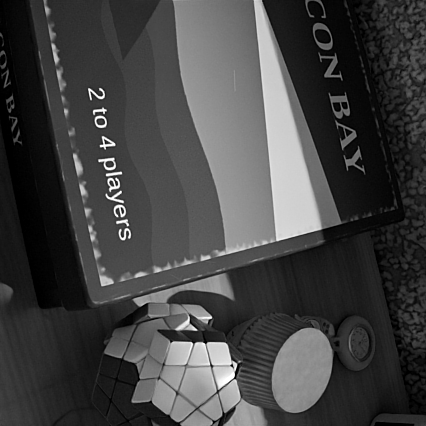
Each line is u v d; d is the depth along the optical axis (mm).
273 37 426
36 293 356
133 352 329
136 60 352
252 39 413
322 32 460
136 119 346
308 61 444
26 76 323
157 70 360
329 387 494
